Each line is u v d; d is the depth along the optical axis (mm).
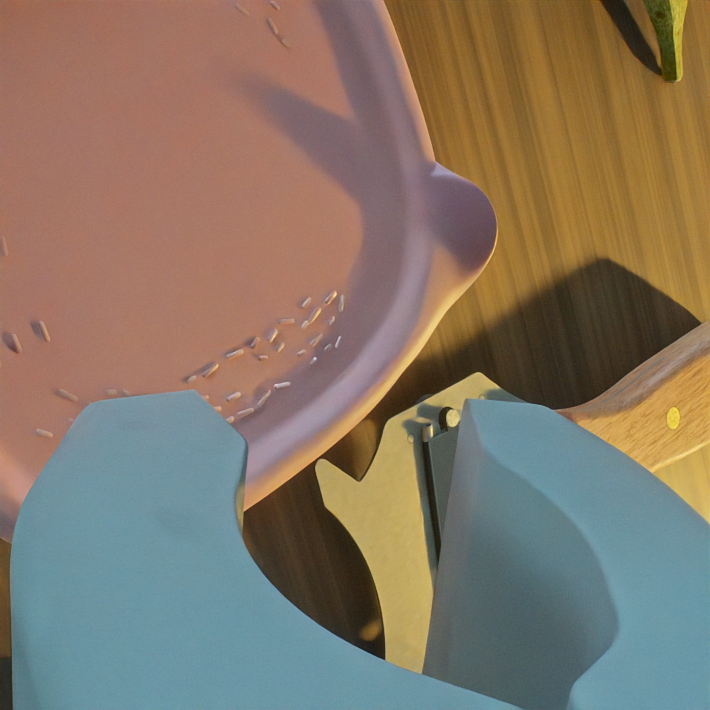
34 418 257
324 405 305
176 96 278
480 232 332
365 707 123
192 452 168
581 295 475
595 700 127
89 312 265
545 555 164
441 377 428
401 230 323
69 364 262
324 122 305
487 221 331
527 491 166
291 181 299
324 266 306
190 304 281
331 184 307
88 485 157
